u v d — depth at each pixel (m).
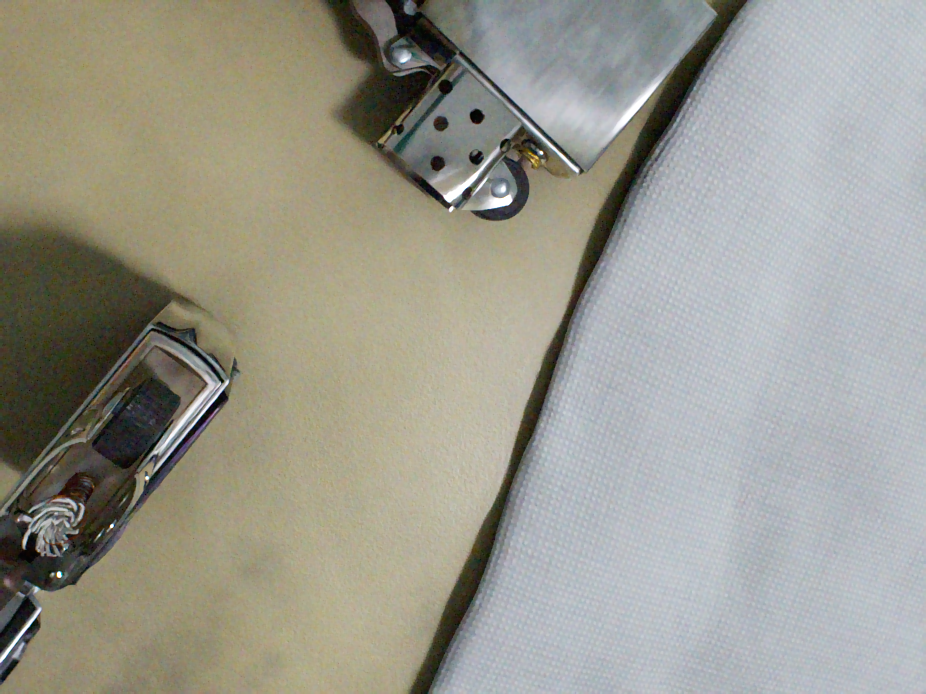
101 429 0.114
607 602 0.169
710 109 0.158
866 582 0.184
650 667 0.175
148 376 0.114
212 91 0.144
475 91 0.139
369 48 0.148
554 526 0.165
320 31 0.146
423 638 0.167
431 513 0.163
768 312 0.169
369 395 0.157
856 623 0.183
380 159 0.151
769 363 0.171
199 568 0.156
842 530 0.179
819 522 0.179
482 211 0.145
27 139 0.139
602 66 0.142
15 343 0.143
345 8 0.146
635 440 0.166
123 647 0.155
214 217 0.147
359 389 0.157
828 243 0.170
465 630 0.163
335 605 0.162
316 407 0.156
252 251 0.149
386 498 0.161
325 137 0.149
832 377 0.174
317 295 0.152
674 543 0.171
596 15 0.140
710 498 0.173
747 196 0.162
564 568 0.165
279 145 0.147
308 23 0.145
